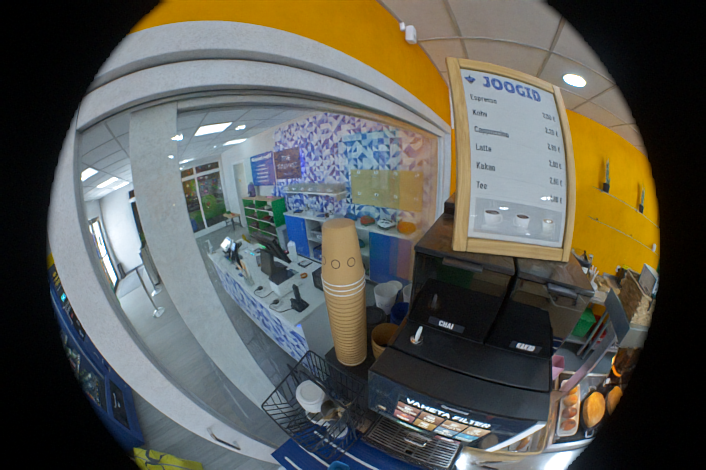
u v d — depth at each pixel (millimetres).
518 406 149
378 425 474
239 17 147
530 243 232
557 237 208
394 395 267
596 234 954
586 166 854
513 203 233
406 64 700
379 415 508
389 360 290
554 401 326
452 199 470
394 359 290
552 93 141
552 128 169
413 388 237
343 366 496
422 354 289
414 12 448
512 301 322
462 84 209
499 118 209
